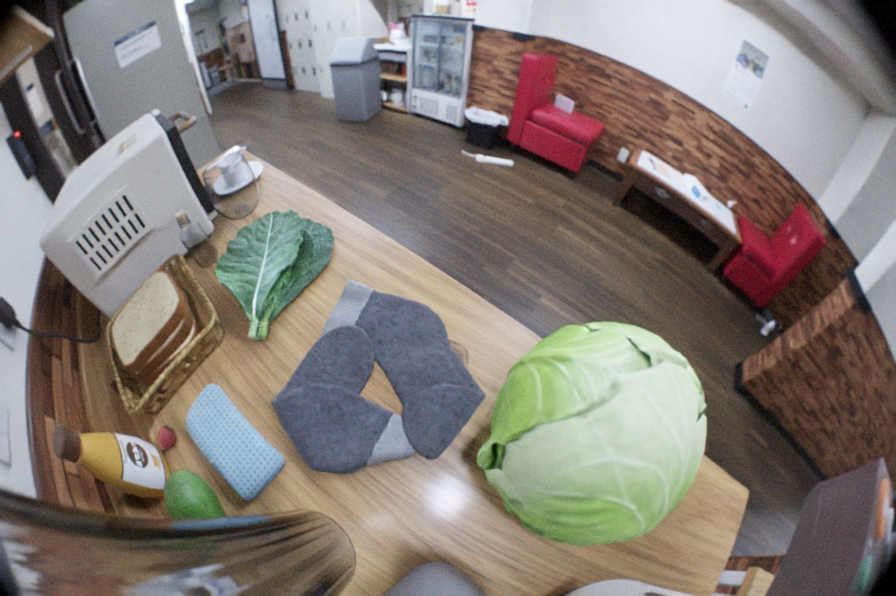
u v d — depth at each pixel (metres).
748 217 1.435
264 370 0.295
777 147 0.939
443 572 0.166
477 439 0.270
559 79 1.880
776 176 1.061
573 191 1.982
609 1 1.132
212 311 0.282
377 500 0.233
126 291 0.288
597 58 1.547
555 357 0.178
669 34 1.041
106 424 0.200
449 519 0.226
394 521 0.223
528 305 1.392
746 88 0.880
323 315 0.339
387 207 1.747
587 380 0.152
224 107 3.316
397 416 0.269
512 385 0.196
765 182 1.167
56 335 0.161
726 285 1.588
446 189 1.874
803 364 0.692
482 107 2.156
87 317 0.272
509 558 0.204
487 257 1.550
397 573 0.194
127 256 0.270
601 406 0.142
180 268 0.346
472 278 1.466
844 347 0.444
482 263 1.524
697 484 0.226
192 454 0.229
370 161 2.060
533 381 0.180
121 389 0.213
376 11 1.991
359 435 0.253
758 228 1.400
